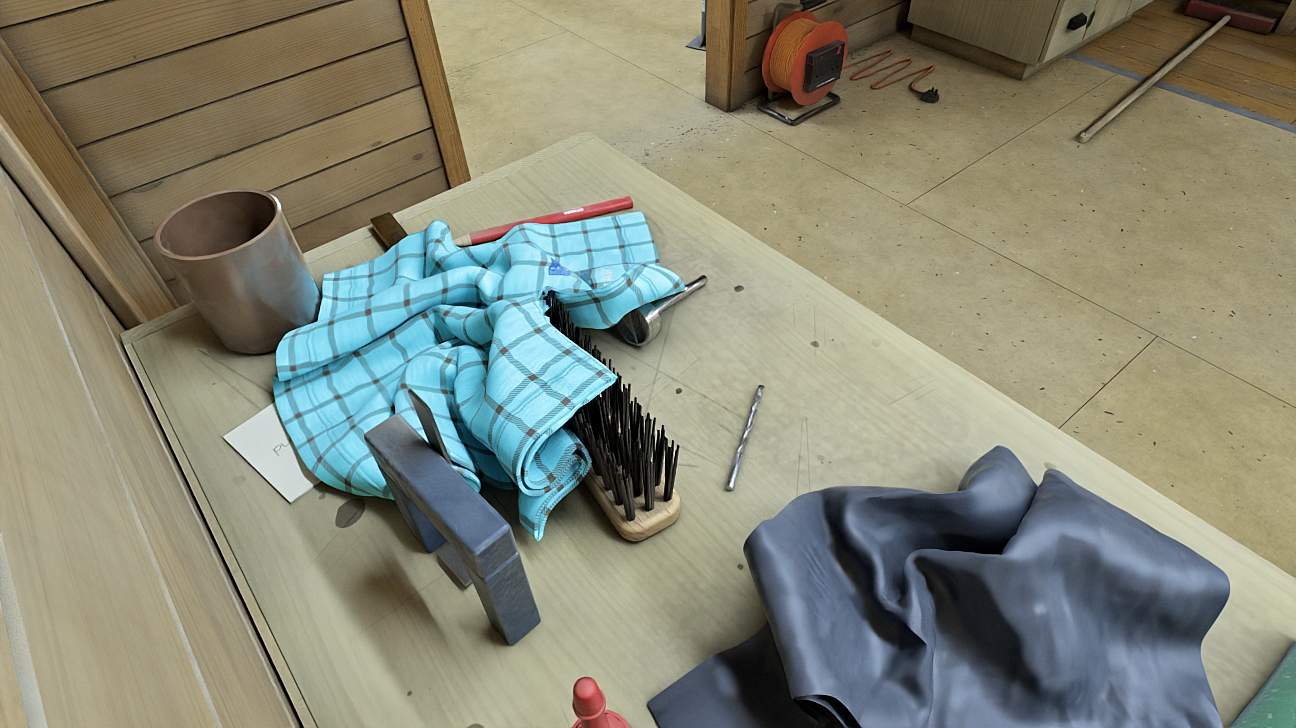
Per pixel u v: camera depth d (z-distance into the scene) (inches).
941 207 85.54
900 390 20.49
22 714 5.91
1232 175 87.43
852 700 13.20
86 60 55.19
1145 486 18.08
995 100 101.64
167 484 17.06
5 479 8.37
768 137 97.55
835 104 102.72
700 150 96.07
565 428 17.84
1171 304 73.13
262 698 13.62
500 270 22.40
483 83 111.42
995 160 91.66
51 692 6.55
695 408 20.35
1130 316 72.23
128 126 59.15
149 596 10.84
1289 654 14.78
